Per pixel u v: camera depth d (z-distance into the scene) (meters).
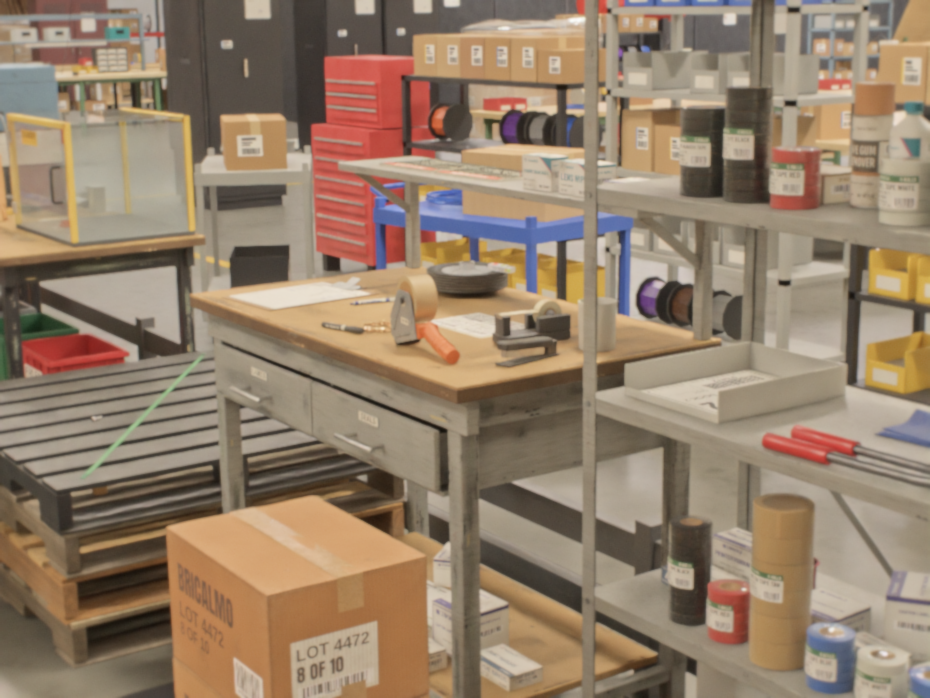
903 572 2.766
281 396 3.503
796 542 2.584
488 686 3.277
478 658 3.069
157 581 4.127
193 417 4.449
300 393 3.422
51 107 6.366
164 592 4.052
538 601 3.737
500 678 3.271
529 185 3.376
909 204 2.269
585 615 3.012
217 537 2.662
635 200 2.718
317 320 3.487
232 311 3.631
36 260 5.066
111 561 3.947
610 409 2.860
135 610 3.985
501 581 3.869
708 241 3.179
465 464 2.963
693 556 2.797
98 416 4.506
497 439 3.064
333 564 2.524
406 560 2.540
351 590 2.485
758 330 3.134
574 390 3.098
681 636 2.785
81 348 5.825
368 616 2.513
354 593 2.490
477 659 3.068
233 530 2.697
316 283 3.927
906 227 2.267
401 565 2.534
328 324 3.393
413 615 2.565
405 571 2.540
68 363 5.403
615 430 3.240
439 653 3.355
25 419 4.454
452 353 3.037
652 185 2.822
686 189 2.647
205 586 2.605
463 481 2.968
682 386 2.940
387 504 4.397
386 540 2.635
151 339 5.999
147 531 4.209
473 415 2.918
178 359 5.182
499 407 2.996
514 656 3.344
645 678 3.361
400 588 2.540
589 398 2.904
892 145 2.393
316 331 3.370
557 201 3.245
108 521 3.903
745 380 2.979
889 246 2.258
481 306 3.621
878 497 2.343
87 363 5.456
